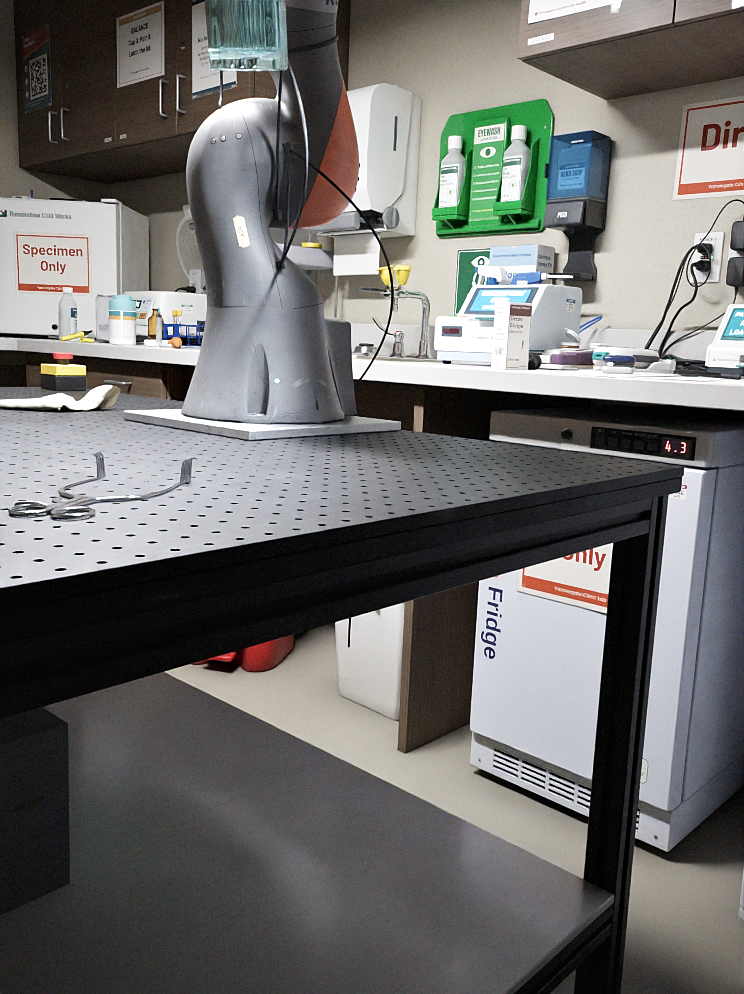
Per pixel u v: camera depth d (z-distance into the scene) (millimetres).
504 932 1027
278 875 1116
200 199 1200
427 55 2594
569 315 2065
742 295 2044
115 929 1005
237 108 1183
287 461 948
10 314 3193
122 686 1685
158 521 619
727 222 2052
